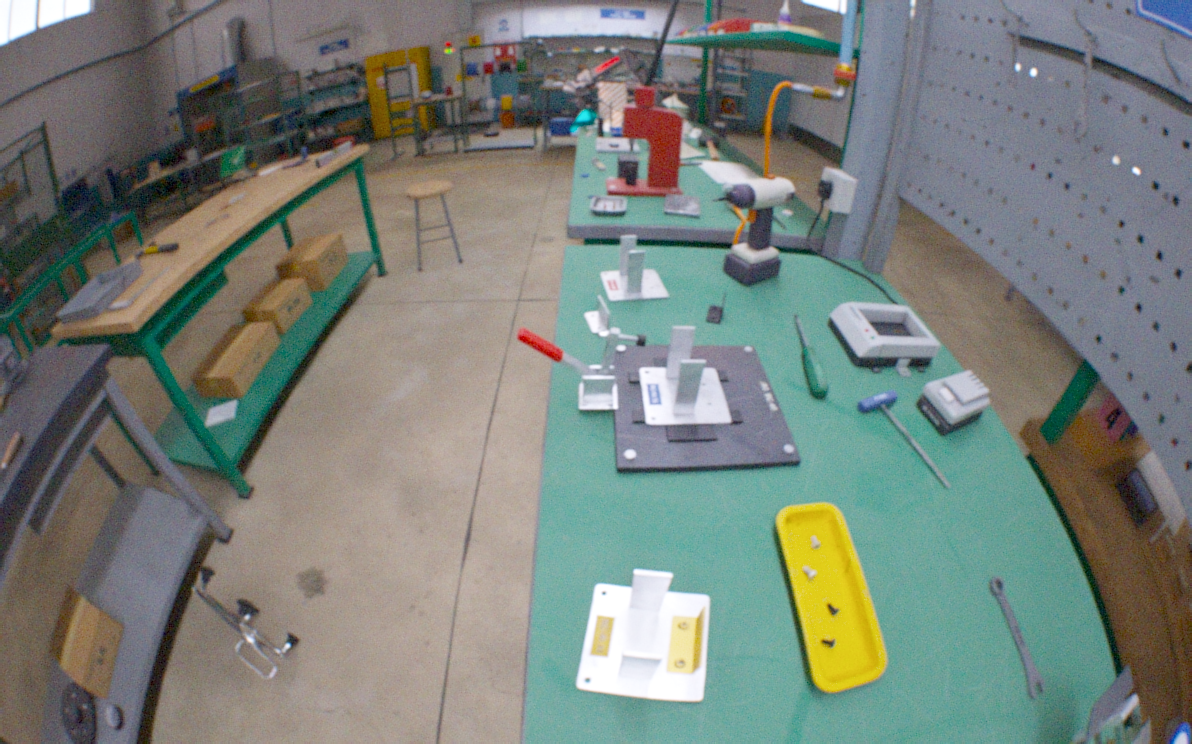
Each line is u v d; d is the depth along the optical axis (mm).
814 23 5374
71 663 375
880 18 592
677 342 539
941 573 343
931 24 501
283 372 1638
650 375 581
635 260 726
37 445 406
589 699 292
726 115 6824
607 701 290
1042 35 255
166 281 927
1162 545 207
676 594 361
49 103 2532
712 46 1733
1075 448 438
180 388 1007
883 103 708
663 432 510
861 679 263
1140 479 326
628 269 735
